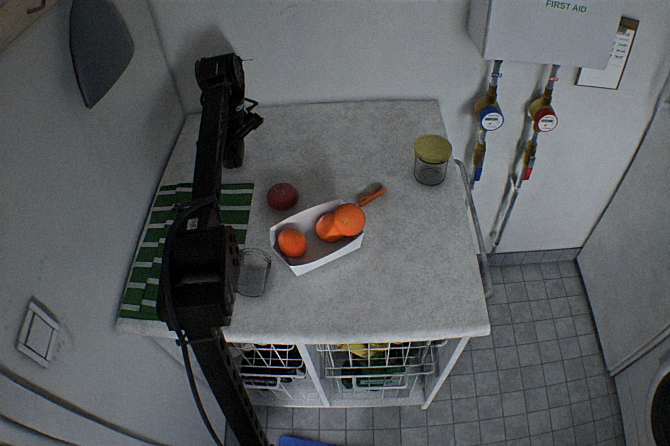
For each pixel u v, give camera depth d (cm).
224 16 90.6
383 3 89.1
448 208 86.0
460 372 148.6
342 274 77.2
